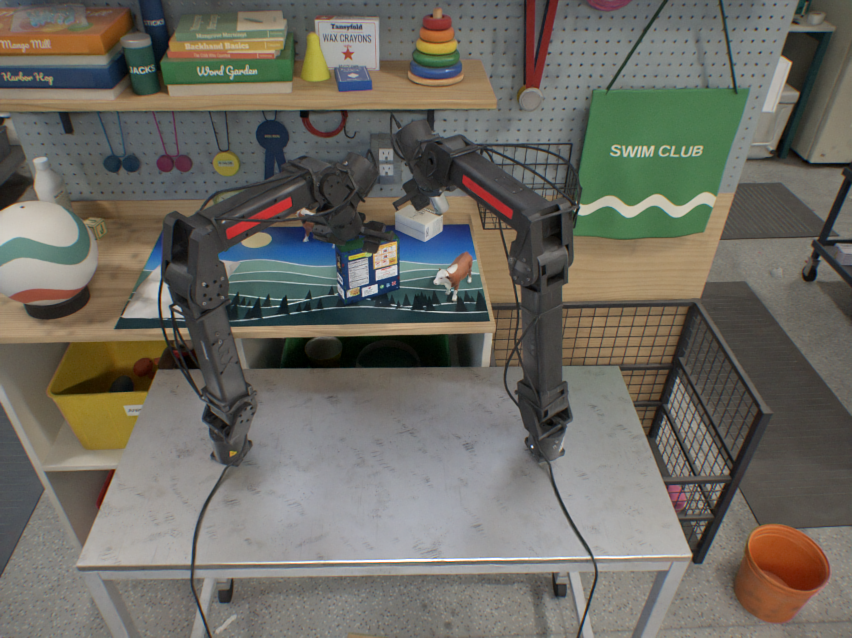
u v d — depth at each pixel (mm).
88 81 1253
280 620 1809
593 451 1209
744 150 1677
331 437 1227
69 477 1730
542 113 1593
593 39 1495
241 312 1398
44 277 1276
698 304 1917
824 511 2102
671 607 1852
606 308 1960
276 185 983
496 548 1050
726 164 1698
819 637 1791
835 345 2754
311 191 1053
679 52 1522
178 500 1114
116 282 1481
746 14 1479
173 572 1037
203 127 1573
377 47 1406
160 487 1134
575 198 1672
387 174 1631
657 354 2080
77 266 1313
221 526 1075
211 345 1023
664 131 1584
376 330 1366
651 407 2223
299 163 1047
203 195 1678
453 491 1135
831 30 3704
